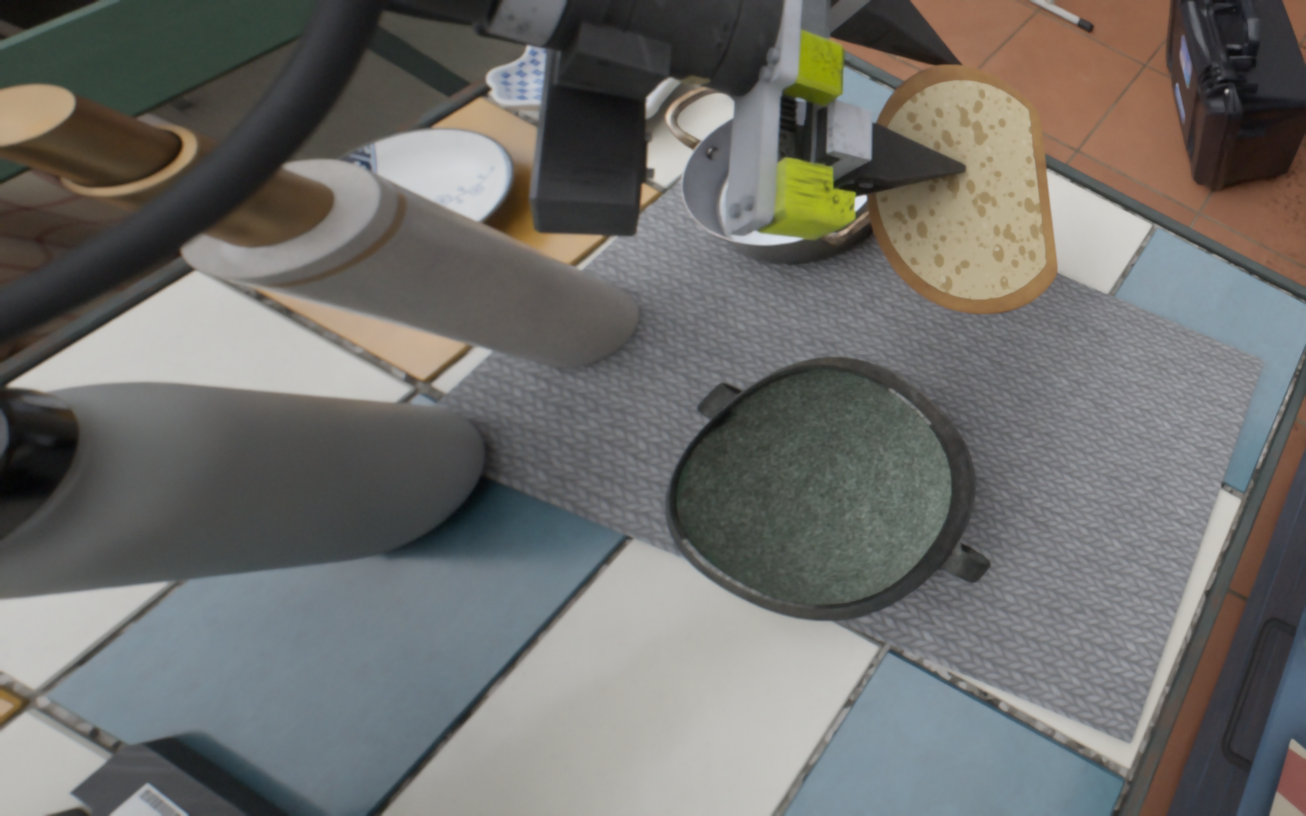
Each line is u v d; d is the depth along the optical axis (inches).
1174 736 34.75
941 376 14.98
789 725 11.59
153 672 10.28
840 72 8.64
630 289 14.44
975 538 13.54
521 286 11.38
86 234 27.82
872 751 11.66
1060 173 18.64
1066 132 52.66
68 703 9.94
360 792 10.14
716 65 7.87
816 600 11.01
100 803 9.33
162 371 12.10
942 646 12.53
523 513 12.23
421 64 21.45
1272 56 46.00
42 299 3.41
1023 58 55.48
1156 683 13.08
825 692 11.92
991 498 13.97
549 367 13.38
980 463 14.26
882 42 10.99
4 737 9.65
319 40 3.97
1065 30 58.12
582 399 13.23
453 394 12.80
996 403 14.95
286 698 10.45
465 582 11.59
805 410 12.88
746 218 7.90
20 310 3.37
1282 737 21.60
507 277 11.12
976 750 11.98
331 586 11.19
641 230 15.12
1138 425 15.41
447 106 15.65
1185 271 17.85
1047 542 13.79
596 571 12.13
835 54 8.63
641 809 10.70
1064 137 52.37
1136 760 12.50
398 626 11.13
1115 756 12.37
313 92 3.96
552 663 11.32
